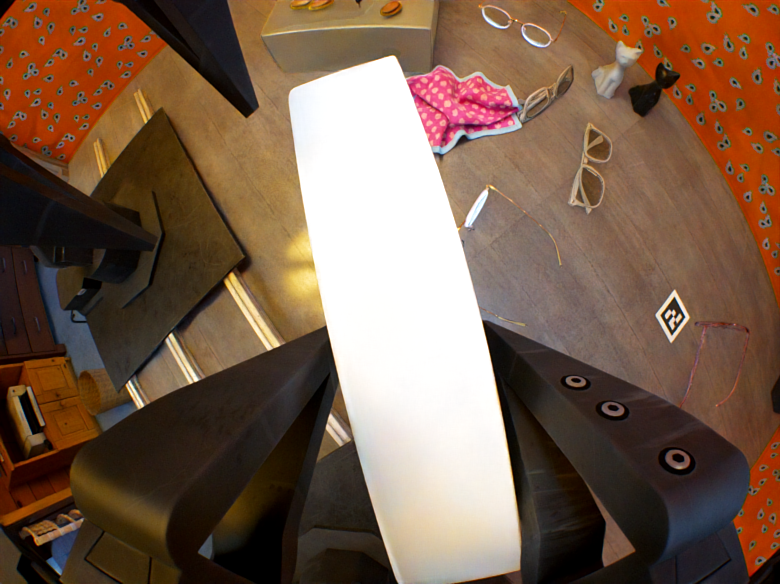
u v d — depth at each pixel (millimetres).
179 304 425
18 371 1028
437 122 396
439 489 62
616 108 380
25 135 358
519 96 401
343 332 69
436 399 65
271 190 440
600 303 378
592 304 380
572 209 387
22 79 257
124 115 500
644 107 353
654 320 365
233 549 51
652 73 361
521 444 65
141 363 433
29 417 973
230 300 441
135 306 437
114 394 1181
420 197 70
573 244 386
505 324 394
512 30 404
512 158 400
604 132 382
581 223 385
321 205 73
